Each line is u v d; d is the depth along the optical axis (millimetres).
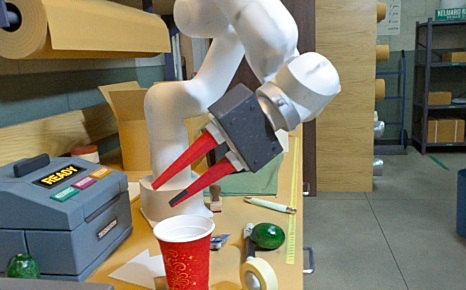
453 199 3161
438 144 4482
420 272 2152
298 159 1227
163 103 744
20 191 560
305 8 3038
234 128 512
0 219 566
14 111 1042
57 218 549
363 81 3234
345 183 3465
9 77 1025
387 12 4705
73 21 876
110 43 1039
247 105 503
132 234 751
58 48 818
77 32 888
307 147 3297
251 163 560
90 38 941
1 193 555
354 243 2527
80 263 571
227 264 620
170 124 755
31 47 805
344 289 2040
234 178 1058
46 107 1174
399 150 4785
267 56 562
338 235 2650
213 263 625
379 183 3651
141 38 1241
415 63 4736
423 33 4697
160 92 747
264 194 923
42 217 553
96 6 1001
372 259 2320
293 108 520
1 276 592
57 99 1227
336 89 551
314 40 3084
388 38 4777
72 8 881
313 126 3247
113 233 670
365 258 2335
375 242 2525
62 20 836
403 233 2626
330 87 528
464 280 2052
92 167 707
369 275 2155
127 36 1143
